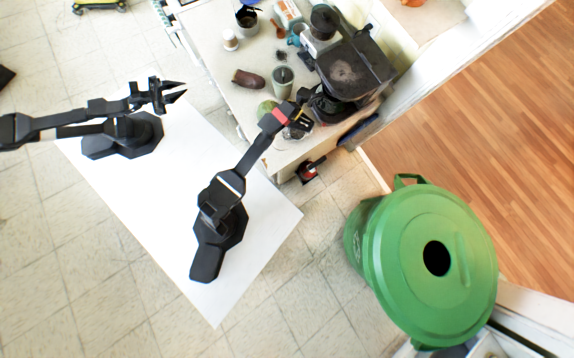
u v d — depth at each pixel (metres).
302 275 1.639
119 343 1.408
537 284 1.793
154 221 1.046
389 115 1.227
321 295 1.610
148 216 1.050
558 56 2.685
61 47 2.037
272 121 0.785
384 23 0.983
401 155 2.039
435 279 1.073
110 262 1.542
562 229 1.968
